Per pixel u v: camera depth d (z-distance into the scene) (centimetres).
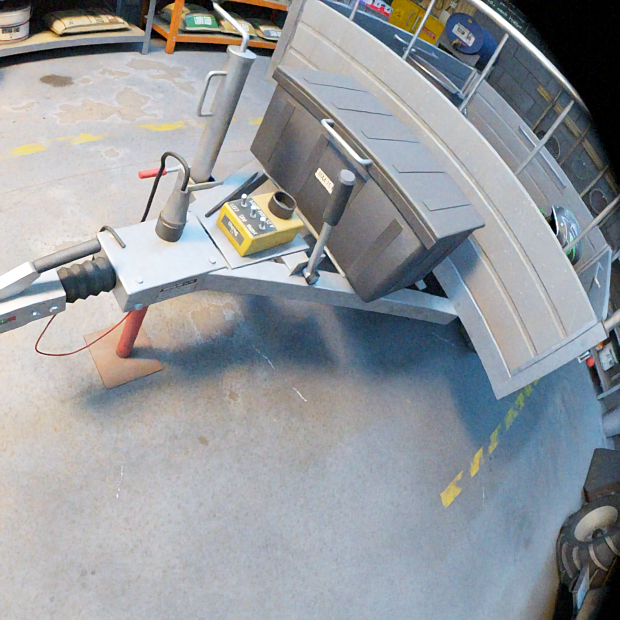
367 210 62.7
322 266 136.7
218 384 117.0
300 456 109.7
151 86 176.5
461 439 112.6
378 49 62.8
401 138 59.0
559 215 69.8
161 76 182.0
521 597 84.3
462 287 71.8
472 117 118.2
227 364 119.5
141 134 158.5
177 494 105.1
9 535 99.8
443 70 101.9
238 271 74.5
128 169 148.8
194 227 77.2
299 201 80.3
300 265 72.0
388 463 109.1
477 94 106.0
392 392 118.6
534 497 102.0
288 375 119.1
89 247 65.4
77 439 109.7
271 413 114.3
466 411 117.2
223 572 97.4
